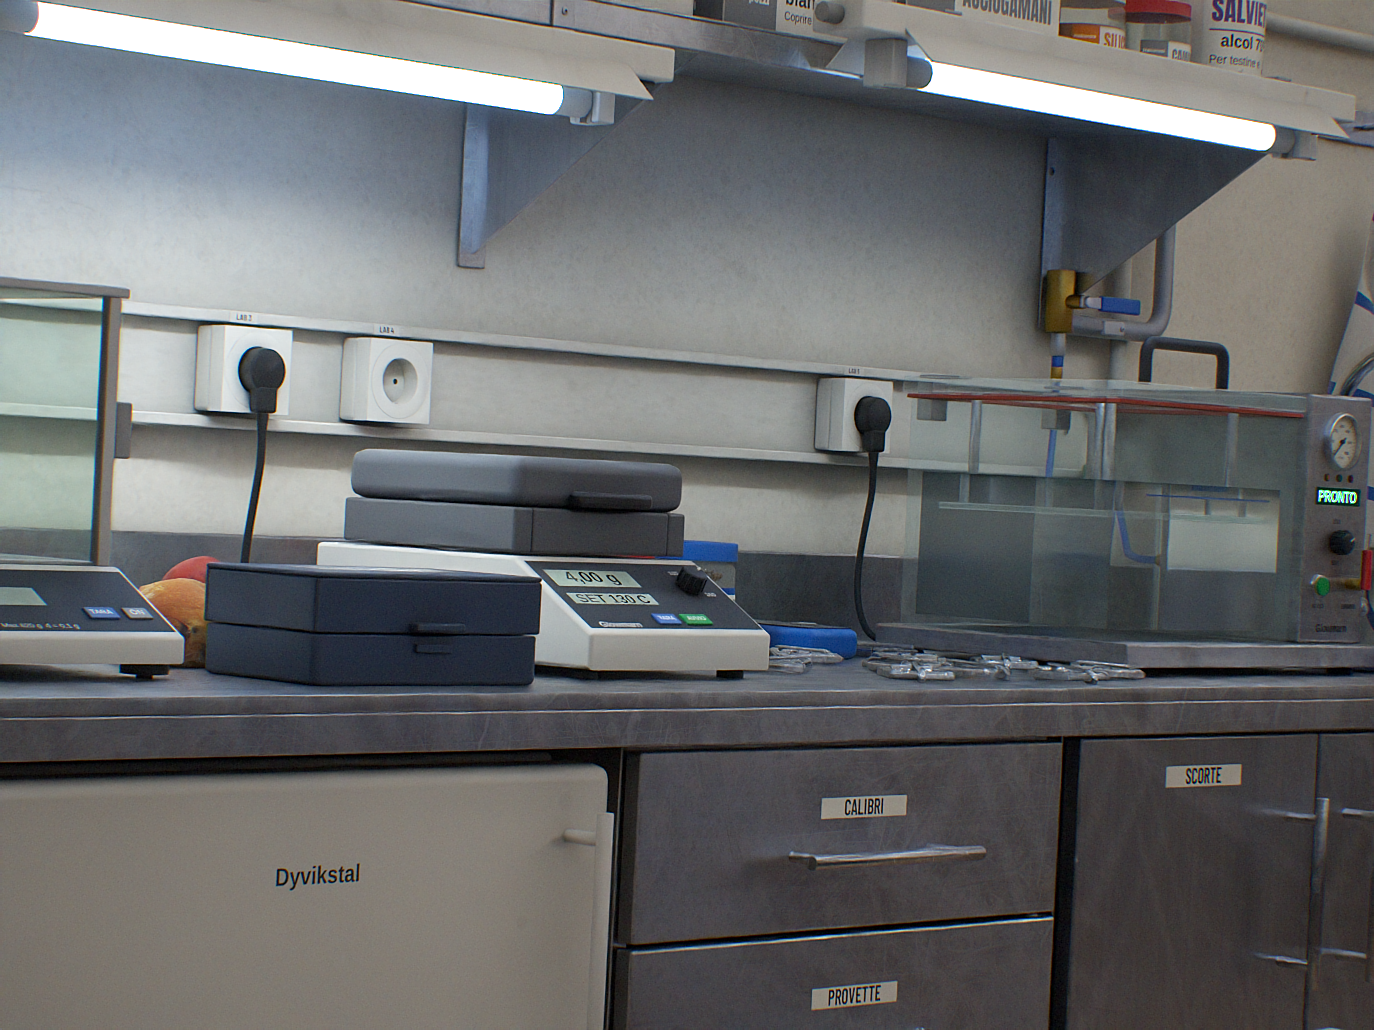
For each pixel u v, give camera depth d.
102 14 2.574
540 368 3.285
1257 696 3.113
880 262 3.637
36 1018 2.216
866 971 2.780
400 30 2.748
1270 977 3.172
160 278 2.985
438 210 3.204
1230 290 4.072
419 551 2.816
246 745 2.308
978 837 2.872
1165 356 3.989
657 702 2.578
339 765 2.467
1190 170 3.701
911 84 3.093
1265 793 3.155
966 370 3.742
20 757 2.182
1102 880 2.991
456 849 2.462
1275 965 3.177
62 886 2.226
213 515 3.035
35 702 2.188
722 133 3.463
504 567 2.744
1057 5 3.431
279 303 3.077
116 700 2.232
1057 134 3.791
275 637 2.468
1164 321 3.910
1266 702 3.123
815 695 2.700
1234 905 3.129
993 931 2.890
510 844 2.499
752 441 3.494
